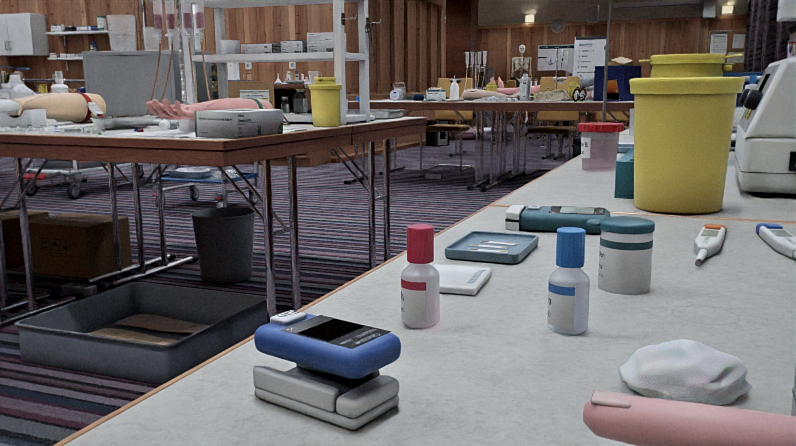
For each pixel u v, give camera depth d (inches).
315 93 96.42
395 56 392.85
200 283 131.86
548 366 14.11
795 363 14.27
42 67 395.27
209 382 13.45
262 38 342.66
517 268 21.66
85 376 89.99
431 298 16.21
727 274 20.89
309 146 90.50
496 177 257.54
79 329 103.84
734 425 8.37
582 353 14.79
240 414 12.13
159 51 104.46
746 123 37.21
